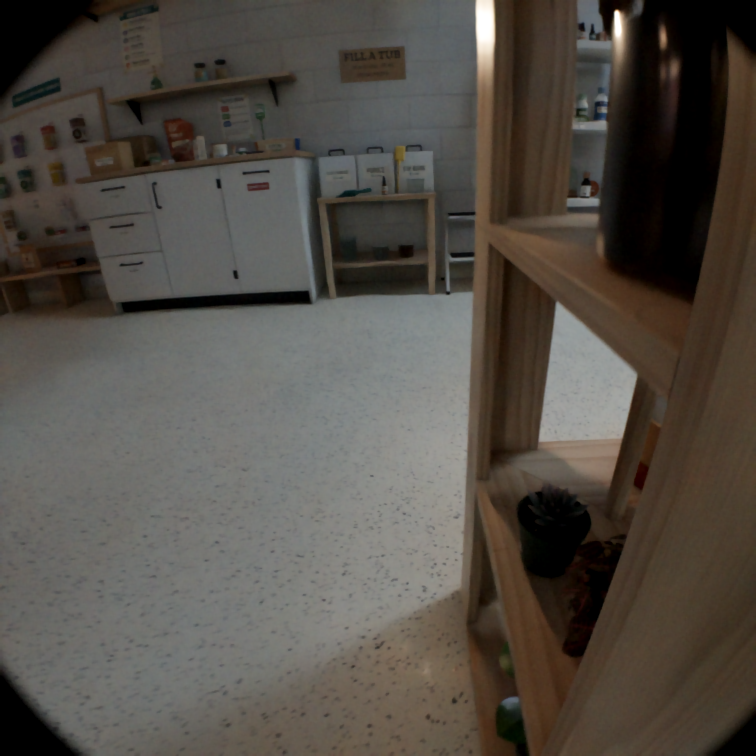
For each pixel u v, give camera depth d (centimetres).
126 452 131.7
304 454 127.5
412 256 282.2
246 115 267.9
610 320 18.4
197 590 85.5
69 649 71.8
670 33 15.8
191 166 232.1
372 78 257.9
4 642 70.5
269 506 108.1
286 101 264.4
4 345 238.0
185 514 106.1
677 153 17.7
